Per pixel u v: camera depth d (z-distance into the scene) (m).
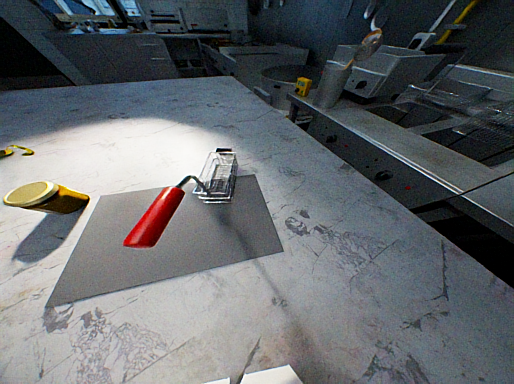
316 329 0.203
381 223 0.311
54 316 0.205
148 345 0.190
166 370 0.177
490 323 0.212
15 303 0.213
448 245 0.284
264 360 0.184
